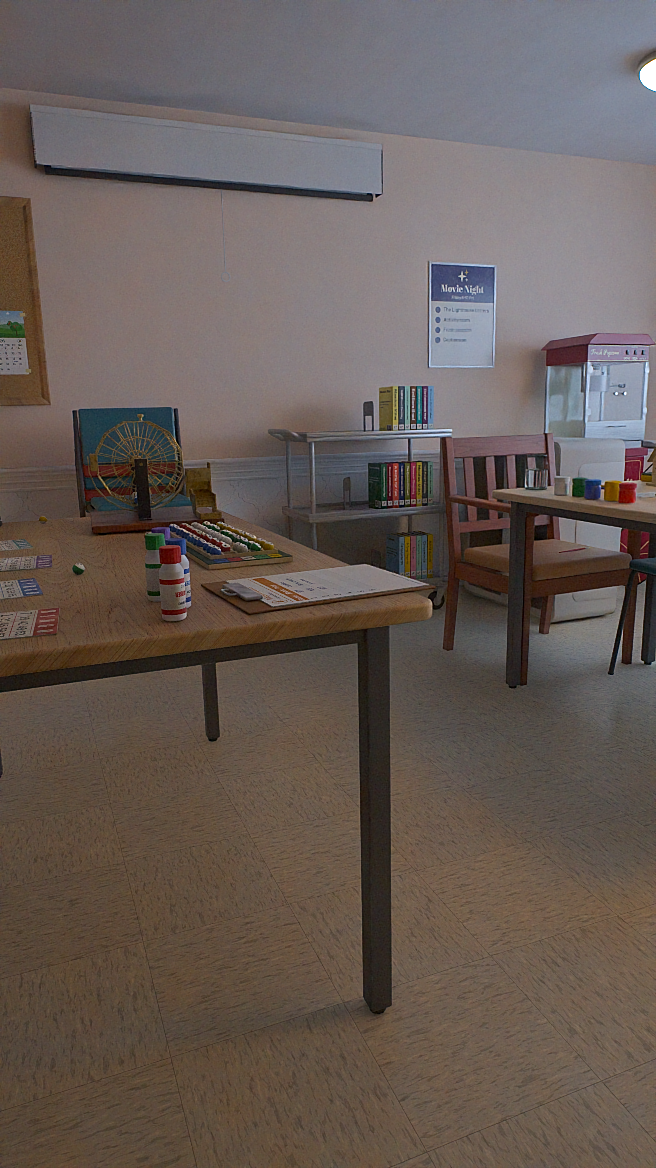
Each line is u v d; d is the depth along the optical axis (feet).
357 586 4.024
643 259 15.361
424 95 11.474
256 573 4.524
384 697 3.929
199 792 6.982
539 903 5.286
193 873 5.736
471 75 10.835
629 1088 3.828
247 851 6.010
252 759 7.632
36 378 11.700
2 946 4.985
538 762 7.412
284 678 9.984
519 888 5.458
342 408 13.638
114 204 11.667
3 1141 3.627
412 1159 3.490
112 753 7.850
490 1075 3.923
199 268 12.296
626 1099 3.767
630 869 5.651
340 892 5.463
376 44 9.862
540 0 8.905
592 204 14.695
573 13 9.214
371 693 3.896
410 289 13.675
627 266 15.255
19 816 6.634
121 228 11.767
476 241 13.963
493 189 13.889
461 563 10.504
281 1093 3.848
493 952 4.817
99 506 10.035
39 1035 4.251
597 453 11.735
